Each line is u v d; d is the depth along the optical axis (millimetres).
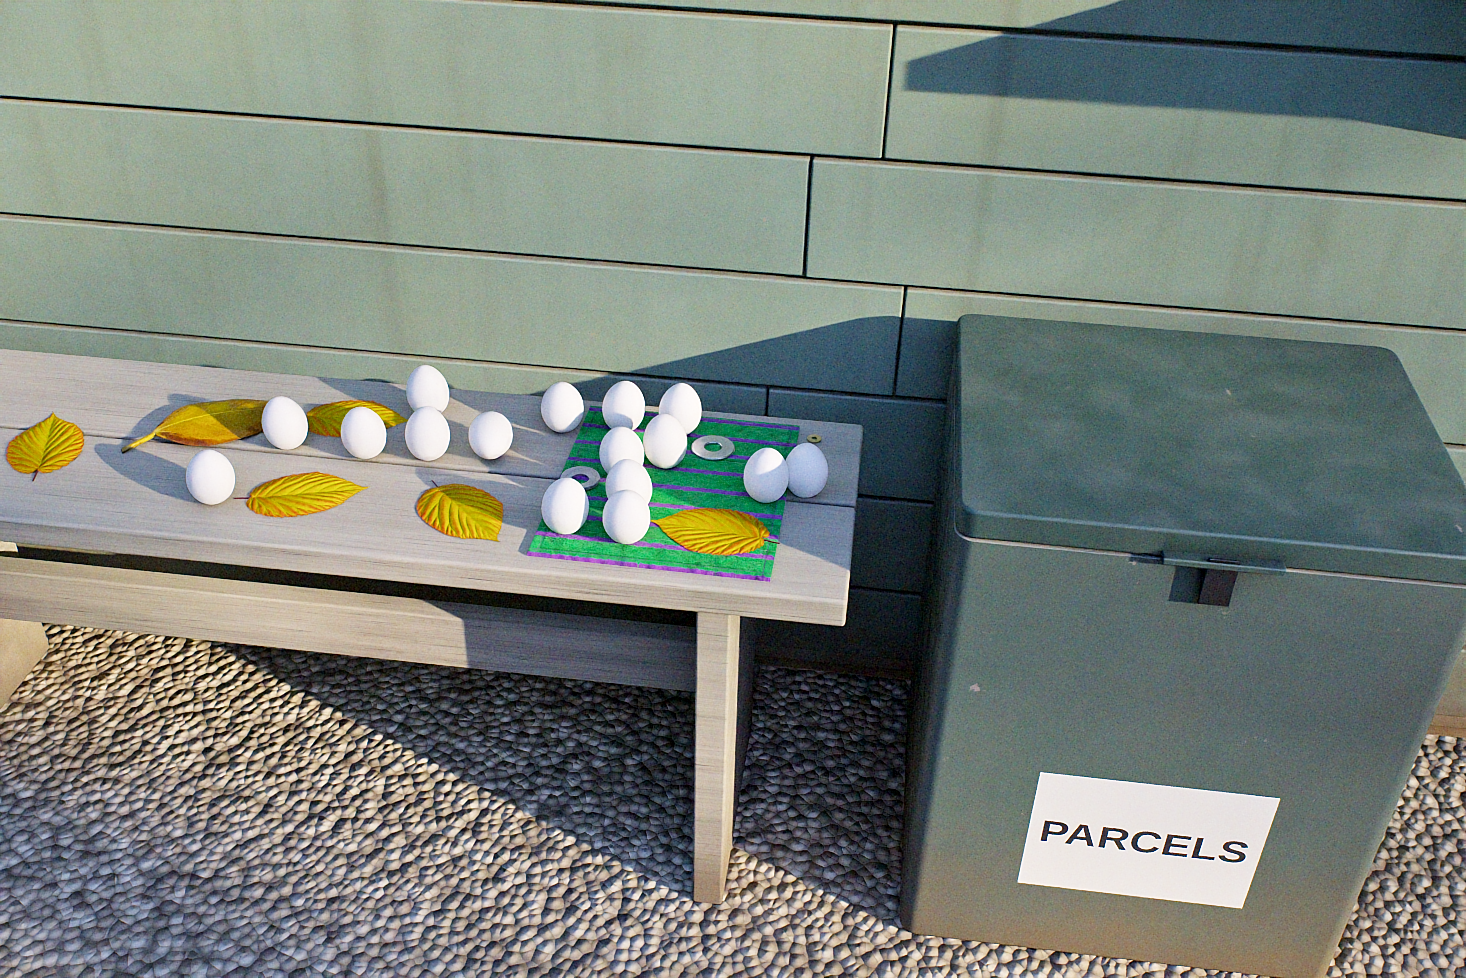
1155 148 1395
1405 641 1200
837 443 1465
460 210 1529
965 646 1264
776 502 1369
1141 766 1318
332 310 1618
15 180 1577
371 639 1538
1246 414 1320
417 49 1431
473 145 1484
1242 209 1417
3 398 1496
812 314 1544
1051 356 1402
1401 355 1486
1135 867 1392
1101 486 1217
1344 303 1459
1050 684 1276
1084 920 1447
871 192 1456
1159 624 1223
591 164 1480
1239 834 1349
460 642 1524
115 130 1527
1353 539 1162
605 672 1522
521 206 1517
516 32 1408
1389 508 1200
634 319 1575
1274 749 1286
